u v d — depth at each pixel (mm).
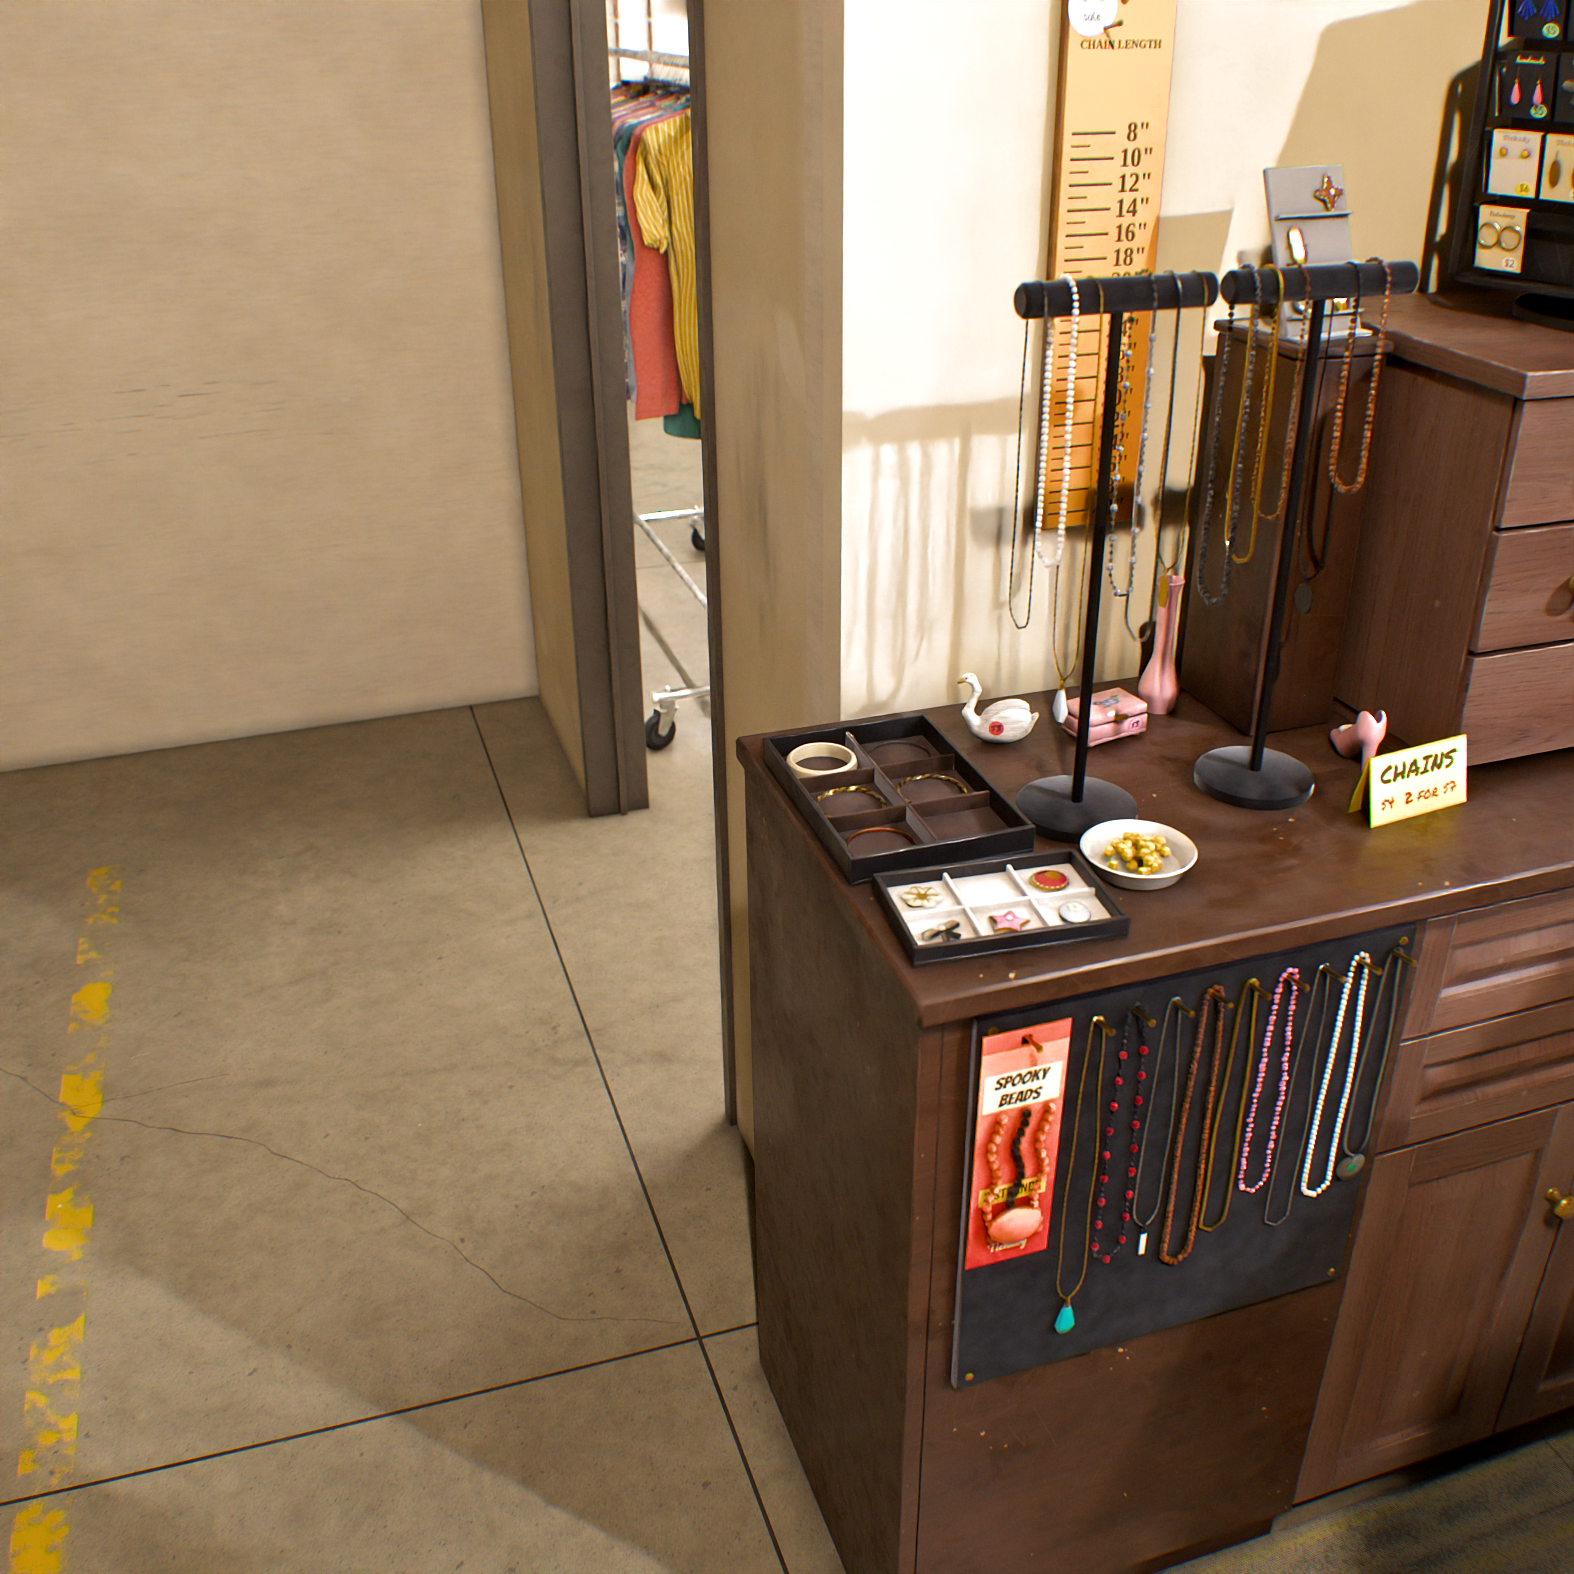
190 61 3347
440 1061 2848
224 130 3430
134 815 3695
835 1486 1897
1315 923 1408
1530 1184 1760
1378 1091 1560
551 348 3262
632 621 3476
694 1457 2076
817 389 1698
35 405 3557
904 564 1738
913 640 1785
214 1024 2952
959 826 1554
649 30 7269
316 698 4089
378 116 3518
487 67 3521
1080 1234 1511
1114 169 1591
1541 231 1558
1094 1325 1582
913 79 1503
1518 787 1626
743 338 1932
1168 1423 1723
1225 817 1576
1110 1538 1792
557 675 3896
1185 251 1675
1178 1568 1913
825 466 1713
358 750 3992
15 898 3363
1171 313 1703
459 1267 2390
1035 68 1535
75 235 3427
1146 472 1783
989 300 1630
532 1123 2693
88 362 3553
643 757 3637
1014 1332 1546
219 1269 2385
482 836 3589
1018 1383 1604
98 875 3448
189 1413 2139
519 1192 2539
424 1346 2250
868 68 1485
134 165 3403
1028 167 1579
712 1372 2209
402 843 3564
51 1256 2407
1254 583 1677
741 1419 2132
